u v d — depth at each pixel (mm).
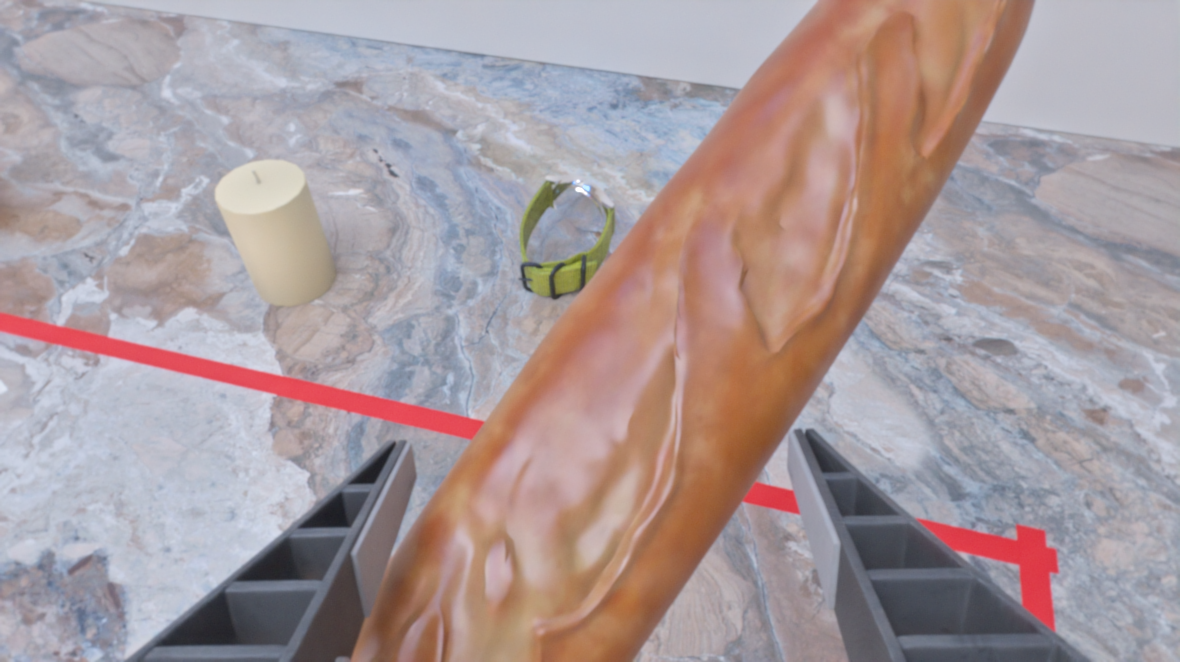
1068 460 416
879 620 111
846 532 131
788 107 171
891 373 456
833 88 170
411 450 168
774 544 387
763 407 159
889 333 476
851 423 433
